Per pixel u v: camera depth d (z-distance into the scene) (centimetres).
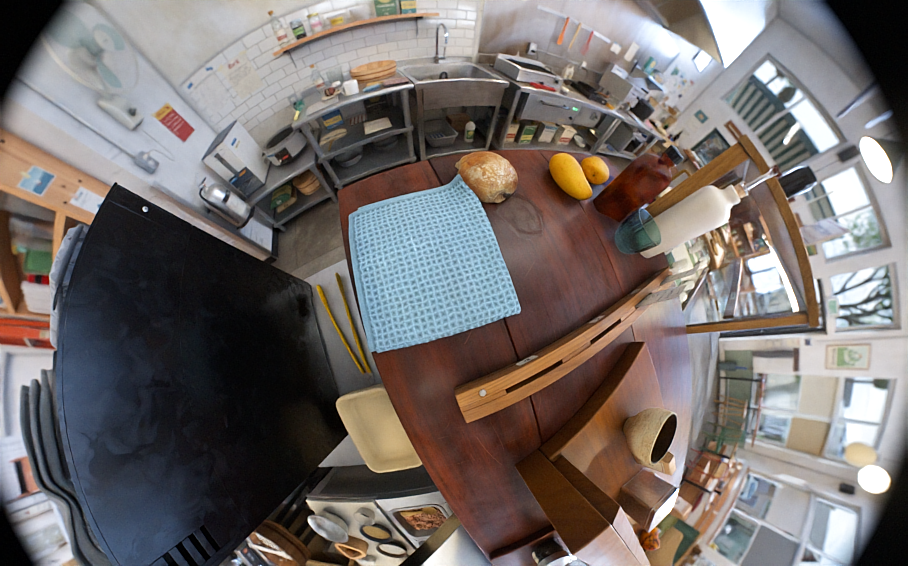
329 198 146.1
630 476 16.8
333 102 58.7
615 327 22.2
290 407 26.0
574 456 18.5
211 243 15.6
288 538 26.8
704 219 10.8
